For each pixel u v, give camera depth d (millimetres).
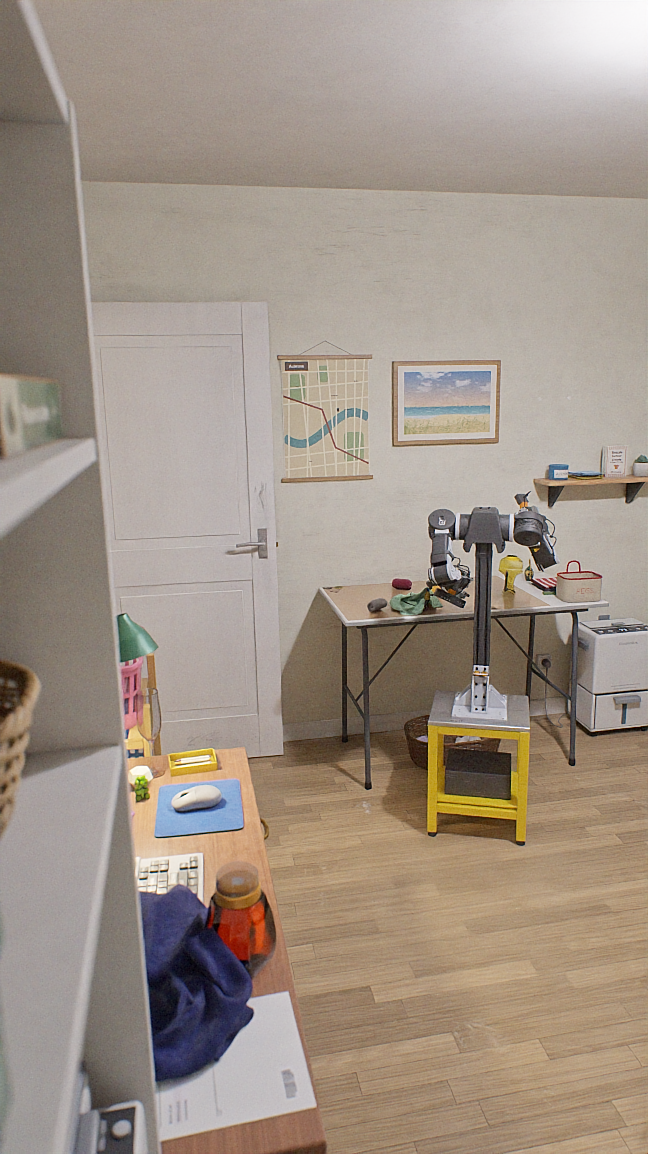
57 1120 370
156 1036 1075
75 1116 749
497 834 2993
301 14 1810
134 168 2997
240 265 3341
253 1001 1200
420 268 3491
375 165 3022
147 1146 883
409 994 2202
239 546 3371
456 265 3520
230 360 3261
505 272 3569
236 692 3576
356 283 3451
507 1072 1942
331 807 3214
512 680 4022
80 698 759
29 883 554
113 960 826
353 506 3663
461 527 2826
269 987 1230
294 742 3824
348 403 3553
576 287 3649
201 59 2041
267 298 3391
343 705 3764
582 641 3799
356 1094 1889
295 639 3746
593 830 3007
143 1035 852
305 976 2279
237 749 2066
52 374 693
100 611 745
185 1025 1097
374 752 3701
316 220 3363
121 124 2513
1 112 623
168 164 2955
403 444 3626
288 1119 1004
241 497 3395
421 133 2659
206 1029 1112
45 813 648
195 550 3406
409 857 2856
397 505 3704
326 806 3222
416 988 2224
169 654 3488
